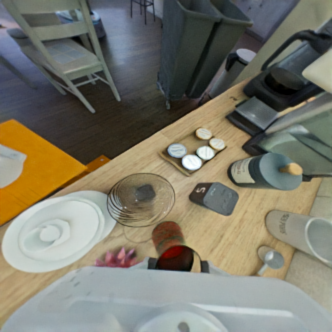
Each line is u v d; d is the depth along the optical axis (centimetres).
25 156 33.6
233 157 30.0
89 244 13.5
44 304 6.5
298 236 19.1
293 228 20.1
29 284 15.6
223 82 141.6
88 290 8.1
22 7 52.2
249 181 22.2
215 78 190.9
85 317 5.5
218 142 27.0
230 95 39.4
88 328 5.1
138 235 19.9
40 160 34.2
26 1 51.6
